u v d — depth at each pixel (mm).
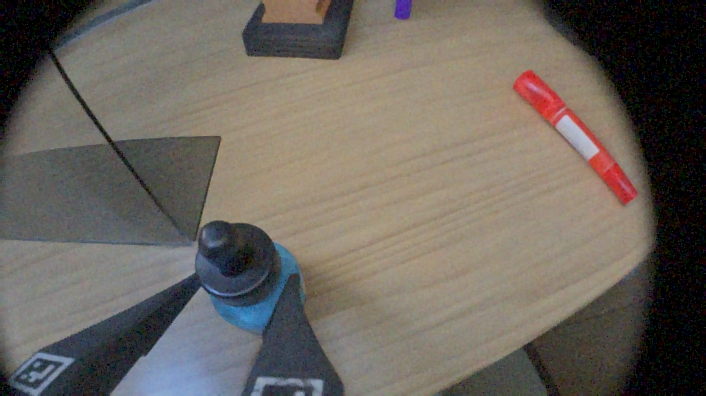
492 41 281
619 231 192
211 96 265
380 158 226
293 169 227
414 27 293
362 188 217
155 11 347
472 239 196
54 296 197
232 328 182
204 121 253
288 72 272
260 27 266
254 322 146
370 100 251
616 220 196
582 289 178
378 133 236
